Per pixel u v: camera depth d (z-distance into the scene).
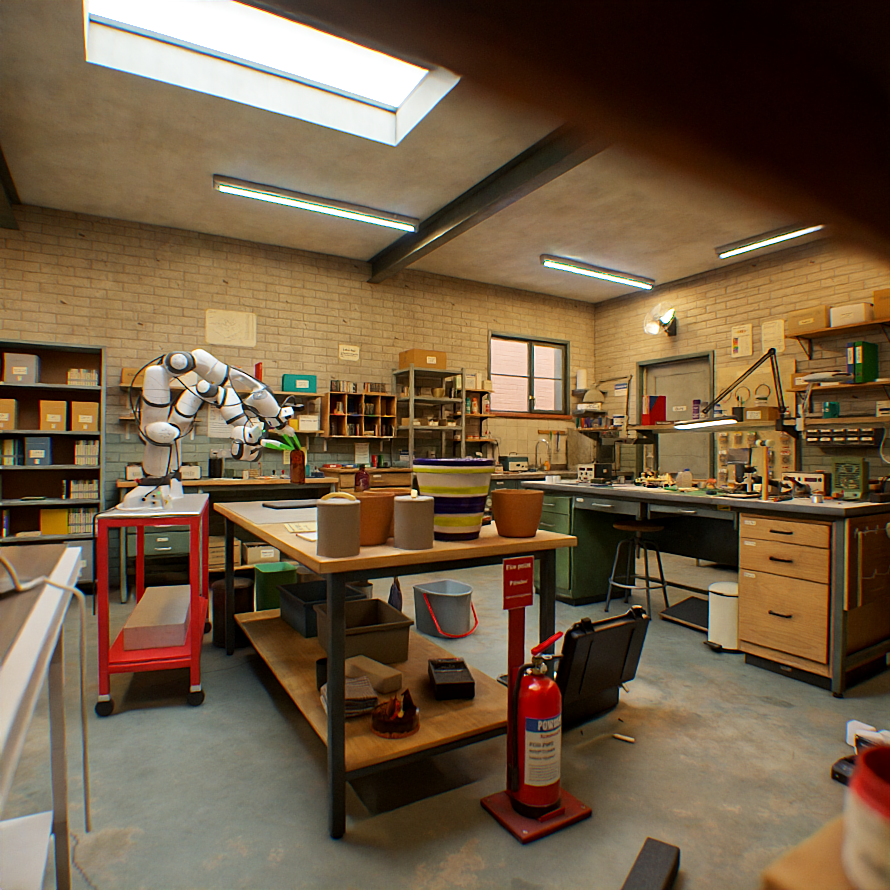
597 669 2.199
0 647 0.636
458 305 6.072
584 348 6.997
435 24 0.064
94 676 2.665
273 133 3.238
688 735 2.165
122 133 3.201
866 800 0.302
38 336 4.177
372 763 1.626
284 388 4.890
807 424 3.175
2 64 2.555
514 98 0.076
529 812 1.640
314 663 2.356
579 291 6.540
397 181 3.850
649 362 6.338
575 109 0.078
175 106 2.952
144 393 2.492
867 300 4.460
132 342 4.506
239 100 2.924
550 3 0.072
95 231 4.372
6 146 3.294
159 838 1.547
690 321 5.900
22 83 2.705
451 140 3.322
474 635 3.376
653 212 4.311
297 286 5.192
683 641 3.258
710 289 5.696
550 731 1.647
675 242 4.934
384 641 2.353
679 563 5.527
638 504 3.469
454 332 6.049
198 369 2.602
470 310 6.152
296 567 3.525
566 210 4.304
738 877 1.410
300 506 2.794
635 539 3.869
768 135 0.098
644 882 1.327
